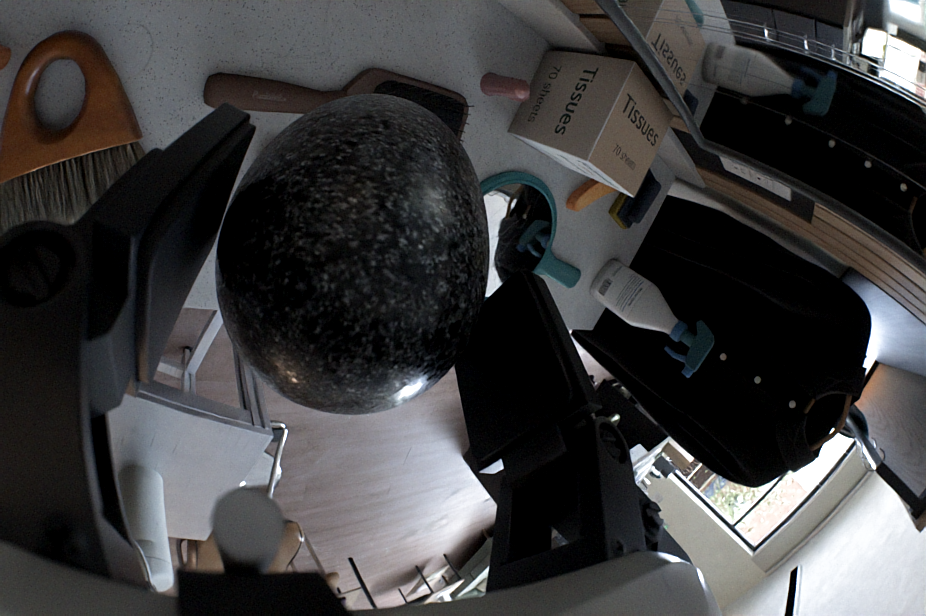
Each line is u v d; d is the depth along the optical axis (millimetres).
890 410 653
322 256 50
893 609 581
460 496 3073
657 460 3151
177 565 1434
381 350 57
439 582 5012
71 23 92
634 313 617
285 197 52
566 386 65
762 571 2382
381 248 54
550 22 292
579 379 67
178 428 432
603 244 637
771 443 570
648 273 856
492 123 375
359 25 242
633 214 579
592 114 309
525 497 69
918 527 255
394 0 243
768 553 2381
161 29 149
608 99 296
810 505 2198
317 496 1865
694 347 548
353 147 57
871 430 720
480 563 4132
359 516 2270
